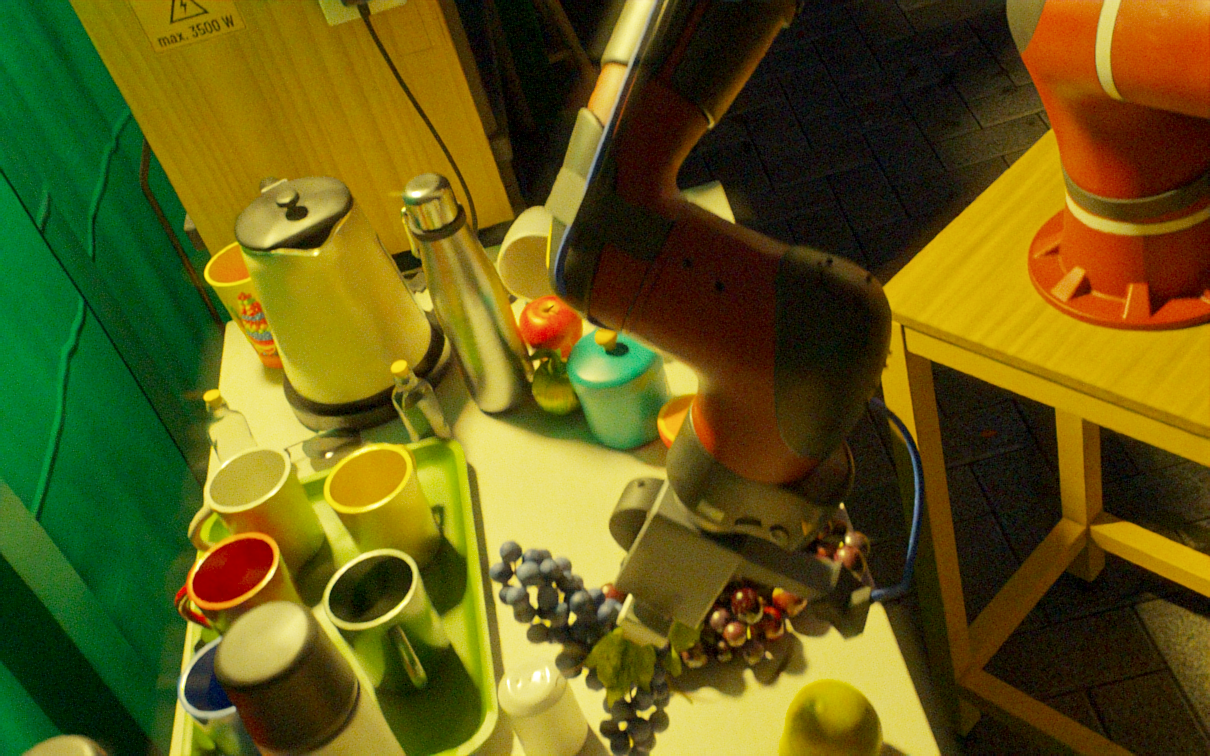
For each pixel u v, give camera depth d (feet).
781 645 3.627
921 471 2.830
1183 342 4.117
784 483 2.680
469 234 4.218
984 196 4.855
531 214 4.953
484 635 3.803
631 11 2.523
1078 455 5.953
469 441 4.523
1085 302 4.292
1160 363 4.077
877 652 3.540
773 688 3.536
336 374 4.589
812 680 3.525
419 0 4.721
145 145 4.926
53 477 4.815
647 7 2.491
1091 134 3.946
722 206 5.153
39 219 5.348
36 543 4.005
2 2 5.809
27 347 4.979
